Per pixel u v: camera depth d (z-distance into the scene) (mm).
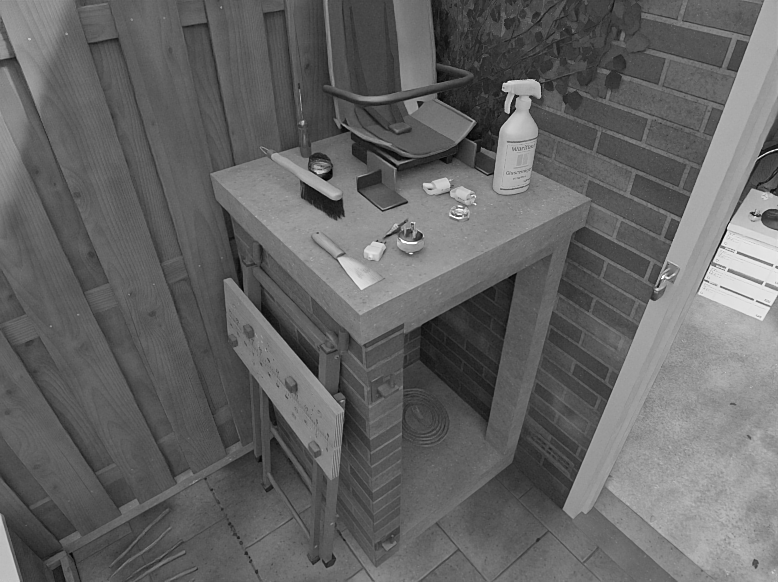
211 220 1489
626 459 2085
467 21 1393
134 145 1288
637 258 1263
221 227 1521
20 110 1103
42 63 1057
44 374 1444
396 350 1164
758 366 2461
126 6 1098
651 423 2218
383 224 1214
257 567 1768
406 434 2068
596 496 1851
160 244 1467
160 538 1831
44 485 1588
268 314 1596
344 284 1044
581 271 1420
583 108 1222
